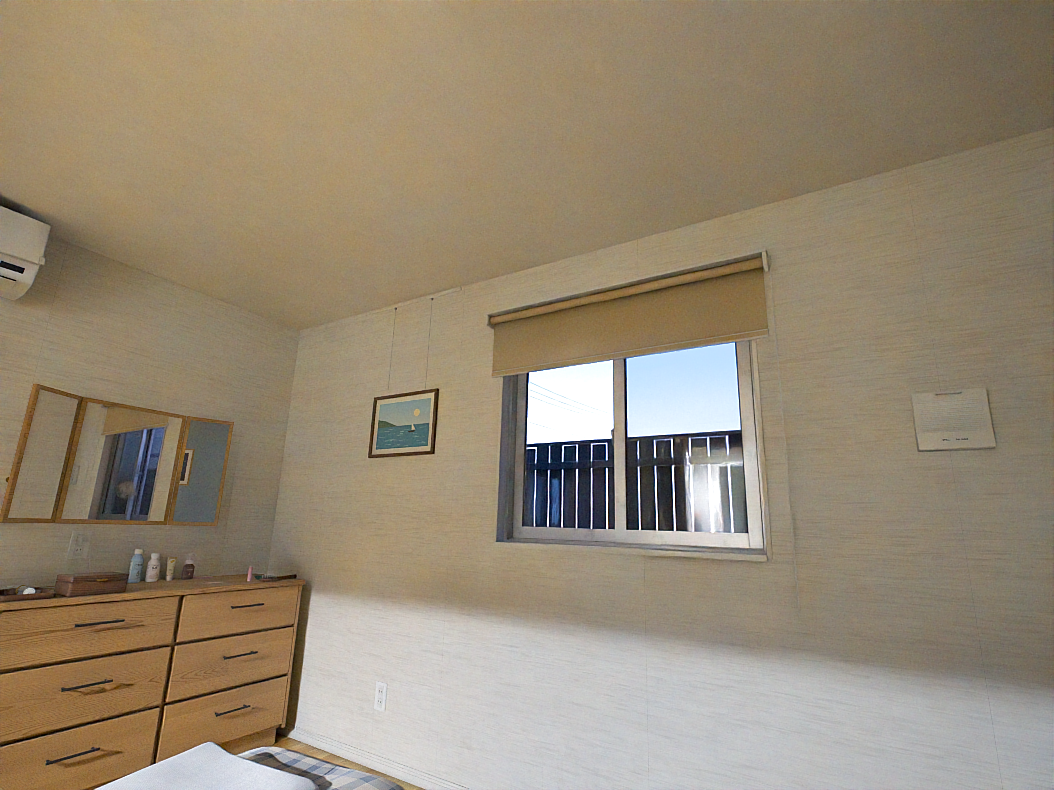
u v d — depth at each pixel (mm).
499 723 2044
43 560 2167
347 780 974
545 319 2314
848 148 1627
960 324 1537
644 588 1858
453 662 2213
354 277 2589
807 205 1838
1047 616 1318
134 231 2231
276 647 2548
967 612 1398
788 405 1736
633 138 1613
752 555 1674
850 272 1721
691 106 1485
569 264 2328
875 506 1553
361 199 1961
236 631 2390
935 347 1557
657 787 1703
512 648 2082
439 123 1577
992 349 1486
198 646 2246
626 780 1757
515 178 1815
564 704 1923
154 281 2627
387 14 1244
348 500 2766
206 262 2483
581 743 1861
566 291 2306
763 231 1901
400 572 2472
